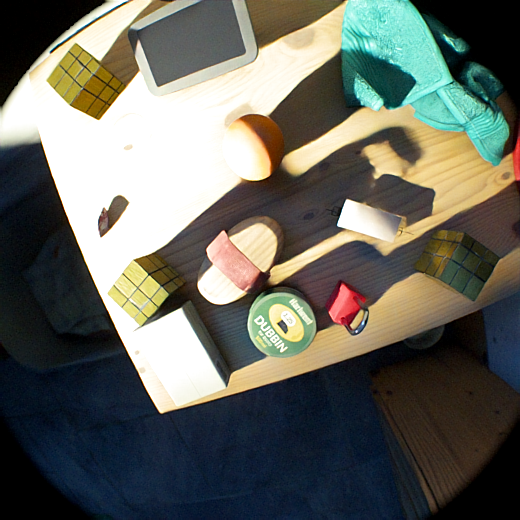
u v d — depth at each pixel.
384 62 0.258
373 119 0.296
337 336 0.347
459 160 0.297
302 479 1.157
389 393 0.876
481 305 0.327
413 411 0.762
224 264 0.273
